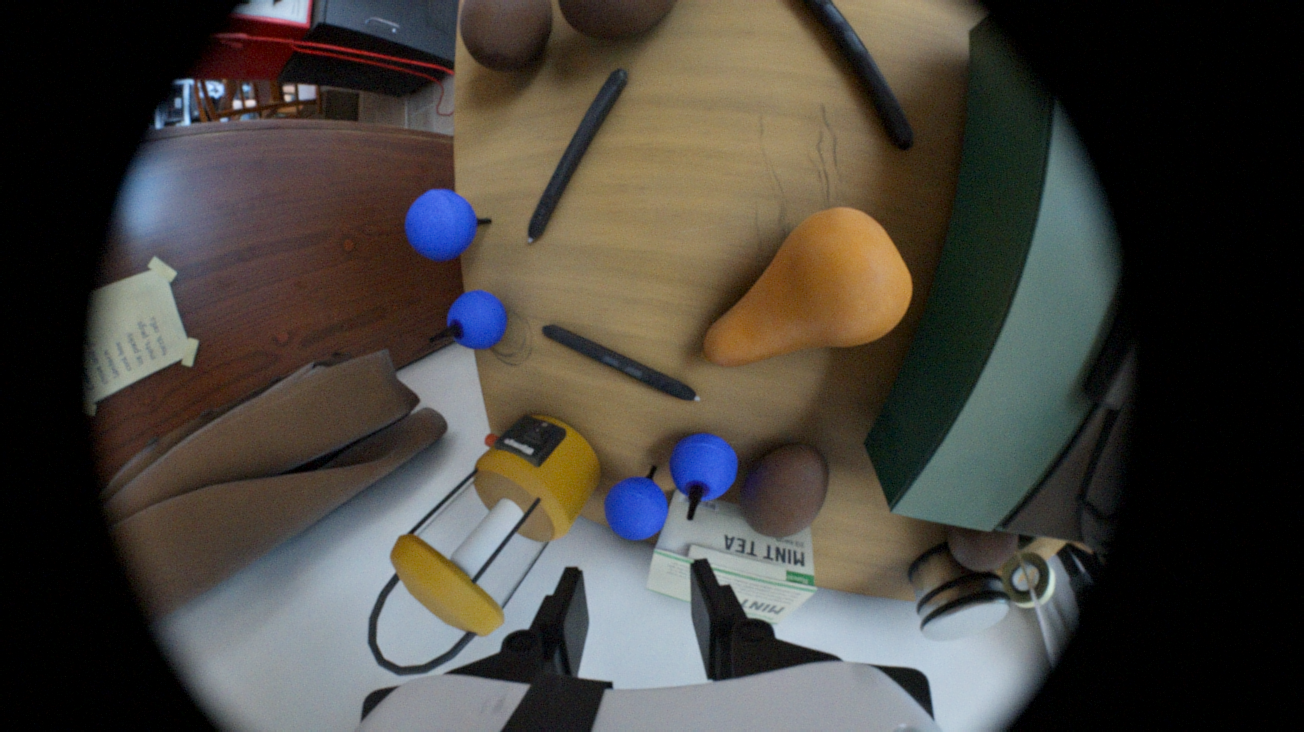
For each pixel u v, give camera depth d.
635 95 0.138
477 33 0.101
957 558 0.132
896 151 0.098
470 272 0.249
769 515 0.169
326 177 0.373
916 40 0.060
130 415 0.138
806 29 0.084
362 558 0.268
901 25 0.059
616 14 0.089
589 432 0.277
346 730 0.111
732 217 0.154
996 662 0.113
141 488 0.088
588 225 0.190
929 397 0.106
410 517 0.334
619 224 0.182
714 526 0.227
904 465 0.114
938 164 0.089
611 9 0.086
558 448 0.255
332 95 0.949
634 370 0.215
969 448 0.084
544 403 0.284
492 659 0.063
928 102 0.075
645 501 0.204
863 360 0.155
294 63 0.428
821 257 0.098
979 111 0.054
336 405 0.282
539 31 0.111
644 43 0.119
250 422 0.195
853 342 0.112
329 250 0.433
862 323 0.099
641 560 0.316
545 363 0.261
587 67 0.137
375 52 0.567
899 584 0.210
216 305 0.260
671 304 0.194
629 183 0.167
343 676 0.152
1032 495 0.069
